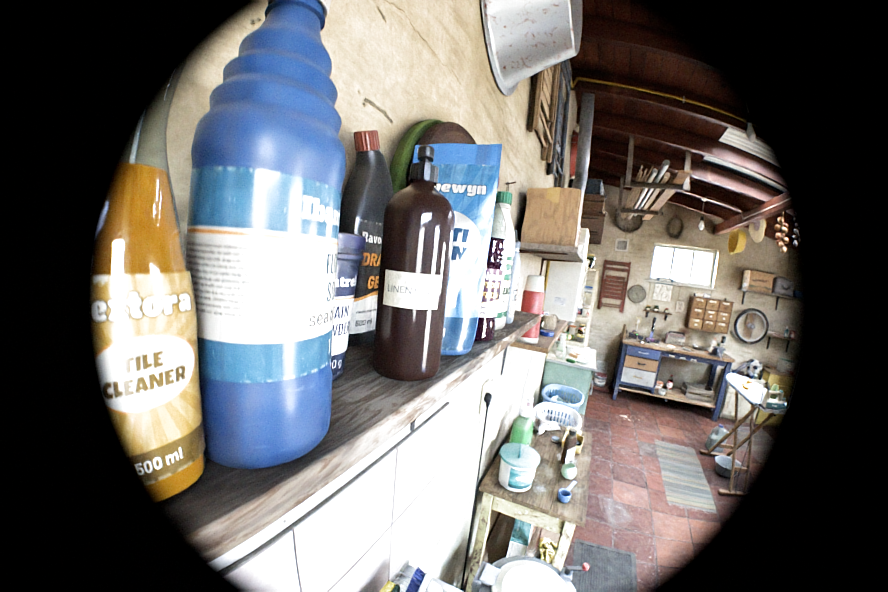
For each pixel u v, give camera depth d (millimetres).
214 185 134
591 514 2075
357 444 203
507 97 950
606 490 2346
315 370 175
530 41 747
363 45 395
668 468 2646
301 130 143
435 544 977
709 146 2257
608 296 4678
